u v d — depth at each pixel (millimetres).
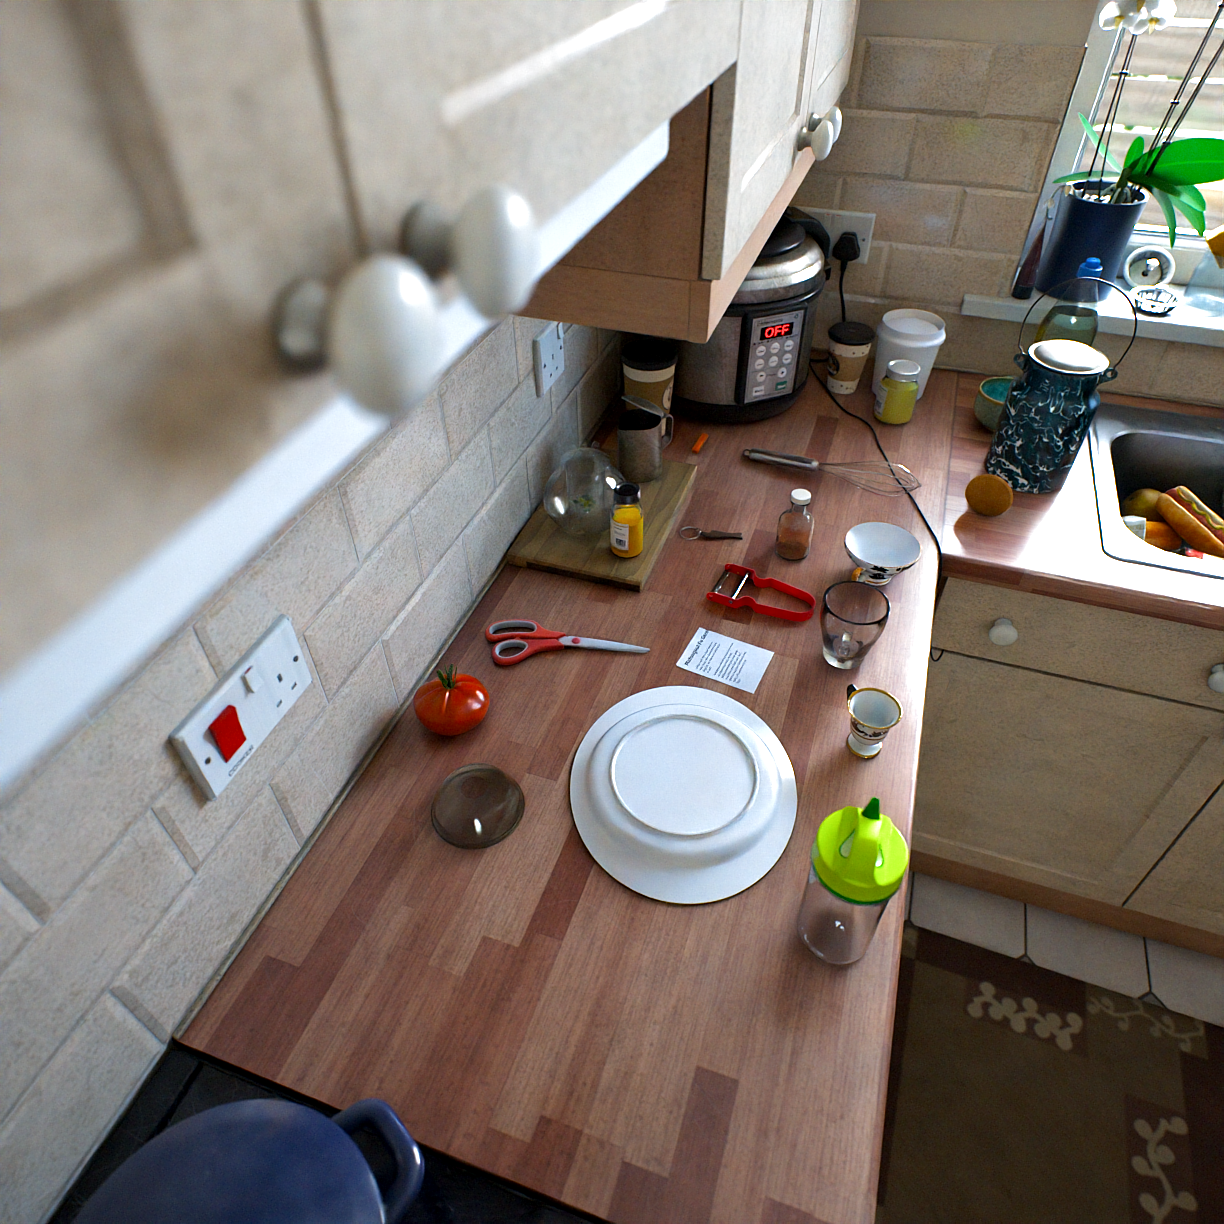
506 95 299
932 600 1141
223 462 206
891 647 1075
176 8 167
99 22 156
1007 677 1345
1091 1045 1571
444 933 800
